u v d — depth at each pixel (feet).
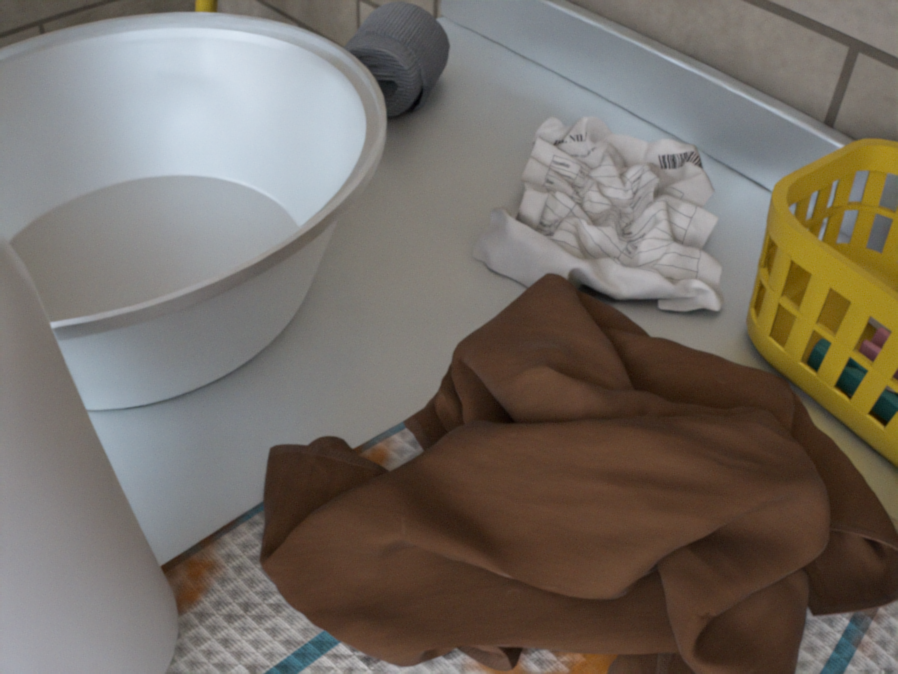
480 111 1.654
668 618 0.824
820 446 1.003
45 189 1.337
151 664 0.724
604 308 1.113
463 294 1.236
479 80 1.758
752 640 0.778
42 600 0.556
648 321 1.206
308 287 1.161
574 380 0.907
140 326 0.844
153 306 0.794
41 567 0.539
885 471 1.007
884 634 0.828
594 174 1.447
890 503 0.969
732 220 1.406
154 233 1.306
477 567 0.840
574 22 1.677
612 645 0.792
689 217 1.314
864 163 1.171
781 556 0.823
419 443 0.989
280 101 1.323
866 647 0.819
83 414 0.583
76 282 1.212
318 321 1.183
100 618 0.624
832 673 0.799
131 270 1.236
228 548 0.895
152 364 0.939
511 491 0.872
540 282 1.097
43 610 0.562
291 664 0.801
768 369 1.140
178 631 0.817
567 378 0.909
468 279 1.262
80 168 1.371
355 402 1.073
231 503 0.949
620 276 1.221
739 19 1.414
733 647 0.772
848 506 0.907
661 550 0.797
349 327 1.176
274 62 1.310
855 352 0.982
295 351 1.138
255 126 1.366
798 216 1.147
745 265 1.314
